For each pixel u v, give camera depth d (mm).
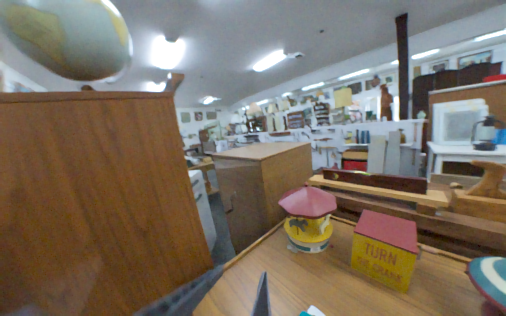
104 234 321
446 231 381
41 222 249
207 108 9995
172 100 414
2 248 212
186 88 5576
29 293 233
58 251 265
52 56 296
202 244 500
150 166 387
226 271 437
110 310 324
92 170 304
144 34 2313
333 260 418
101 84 3728
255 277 406
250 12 2253
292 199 478
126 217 352
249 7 2143
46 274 251
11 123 217
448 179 557
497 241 303
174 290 437
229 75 5001
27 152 234
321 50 3870
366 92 6549
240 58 3871
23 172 231
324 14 2447
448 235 378
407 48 2582
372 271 338
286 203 483
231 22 2433
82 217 293
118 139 335
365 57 4189
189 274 470
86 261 297
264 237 557
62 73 341
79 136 286
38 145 244
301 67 5045
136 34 2267
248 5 2100
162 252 413
